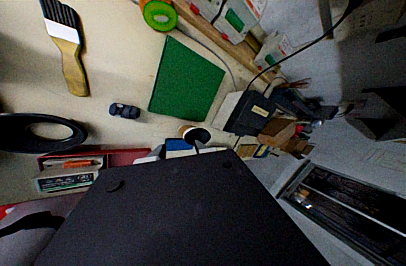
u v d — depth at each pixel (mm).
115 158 249
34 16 128
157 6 145
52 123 176
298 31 274
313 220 1158
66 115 180
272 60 287
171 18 167
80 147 210
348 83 455
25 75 143
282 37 243
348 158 1024
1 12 118
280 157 1499
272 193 1502
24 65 139
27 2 122
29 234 255
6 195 189
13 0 118
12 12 121
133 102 218
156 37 190
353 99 597
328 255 1021
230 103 298
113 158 247
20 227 259
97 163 210
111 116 211
